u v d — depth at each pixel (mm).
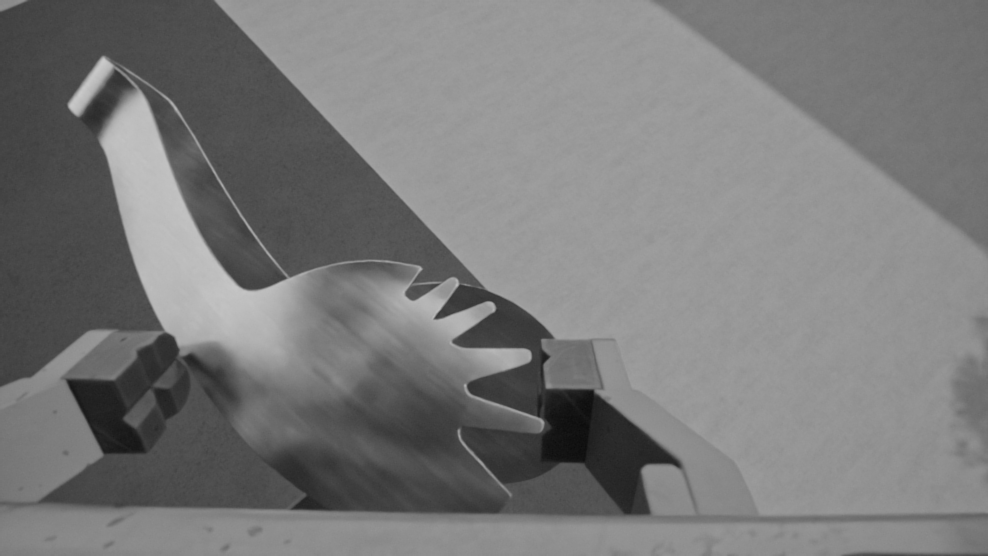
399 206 1158
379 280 101
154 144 123
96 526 53
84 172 1128
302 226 1115
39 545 50
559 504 918
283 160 1186
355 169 1191
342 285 101
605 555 51
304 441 92
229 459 902
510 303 123
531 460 127
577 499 924
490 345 126
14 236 1048
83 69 1255
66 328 976
